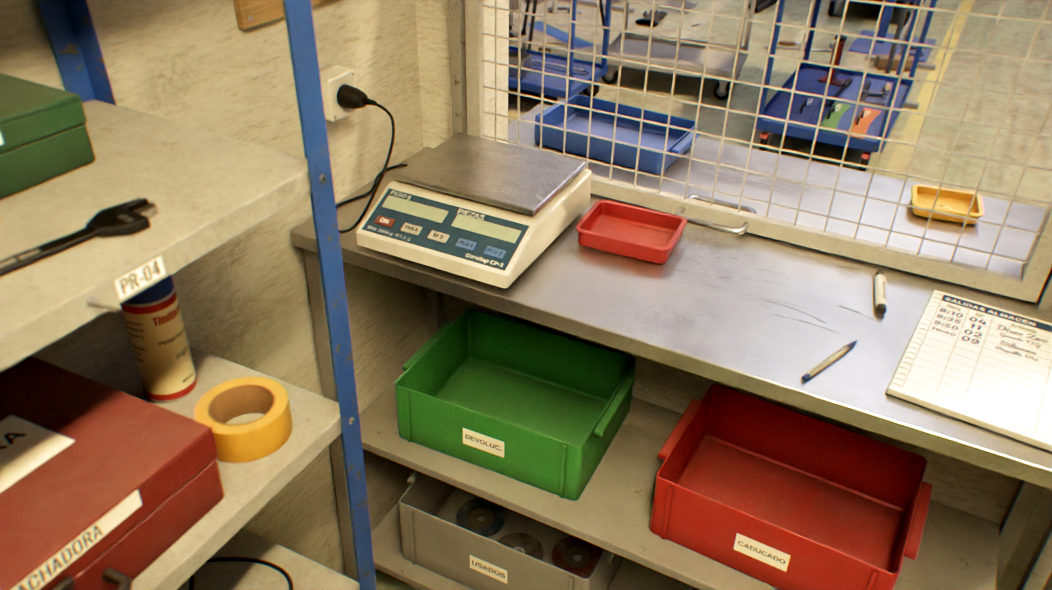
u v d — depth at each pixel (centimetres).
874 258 146.7
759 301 137.1
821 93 449.0
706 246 151.2
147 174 93.1
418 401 167.8
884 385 120.5
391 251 142.3
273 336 156.4
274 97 140.0
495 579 183.9
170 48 119.8
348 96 144.9
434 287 141.3
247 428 106.3
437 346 181.6
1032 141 440.8
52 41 103.9
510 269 134.7
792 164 181.0
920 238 142.9
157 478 92.0
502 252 136.4
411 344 202.9
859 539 158.2
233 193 90.2
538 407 184.7
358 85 158.4
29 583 81.5
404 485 220.5
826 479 169.7
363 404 191.1
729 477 169.6
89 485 89.8
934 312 134.1
